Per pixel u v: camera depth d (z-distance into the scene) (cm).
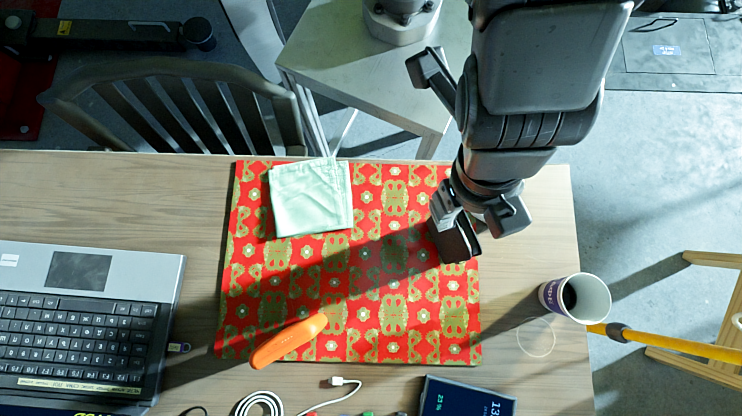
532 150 15.7
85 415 48.5
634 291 131.1
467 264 58.5
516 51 11.4
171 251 59.1
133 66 58.8
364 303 57.0
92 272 56.2
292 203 60.3
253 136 76.4
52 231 59.8
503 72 12.0
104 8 158.2
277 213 59.4
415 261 58.6
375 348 55.5
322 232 59.6
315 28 70.5
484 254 59.3
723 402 122.7
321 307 56.9
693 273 132.8
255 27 90.3
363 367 55.2
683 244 135.3
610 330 79.0
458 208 25.0
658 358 121.2
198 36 139.8
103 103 147.5
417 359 55.1
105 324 54.4
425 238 59.5
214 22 156.8
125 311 54.8
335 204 60.3
